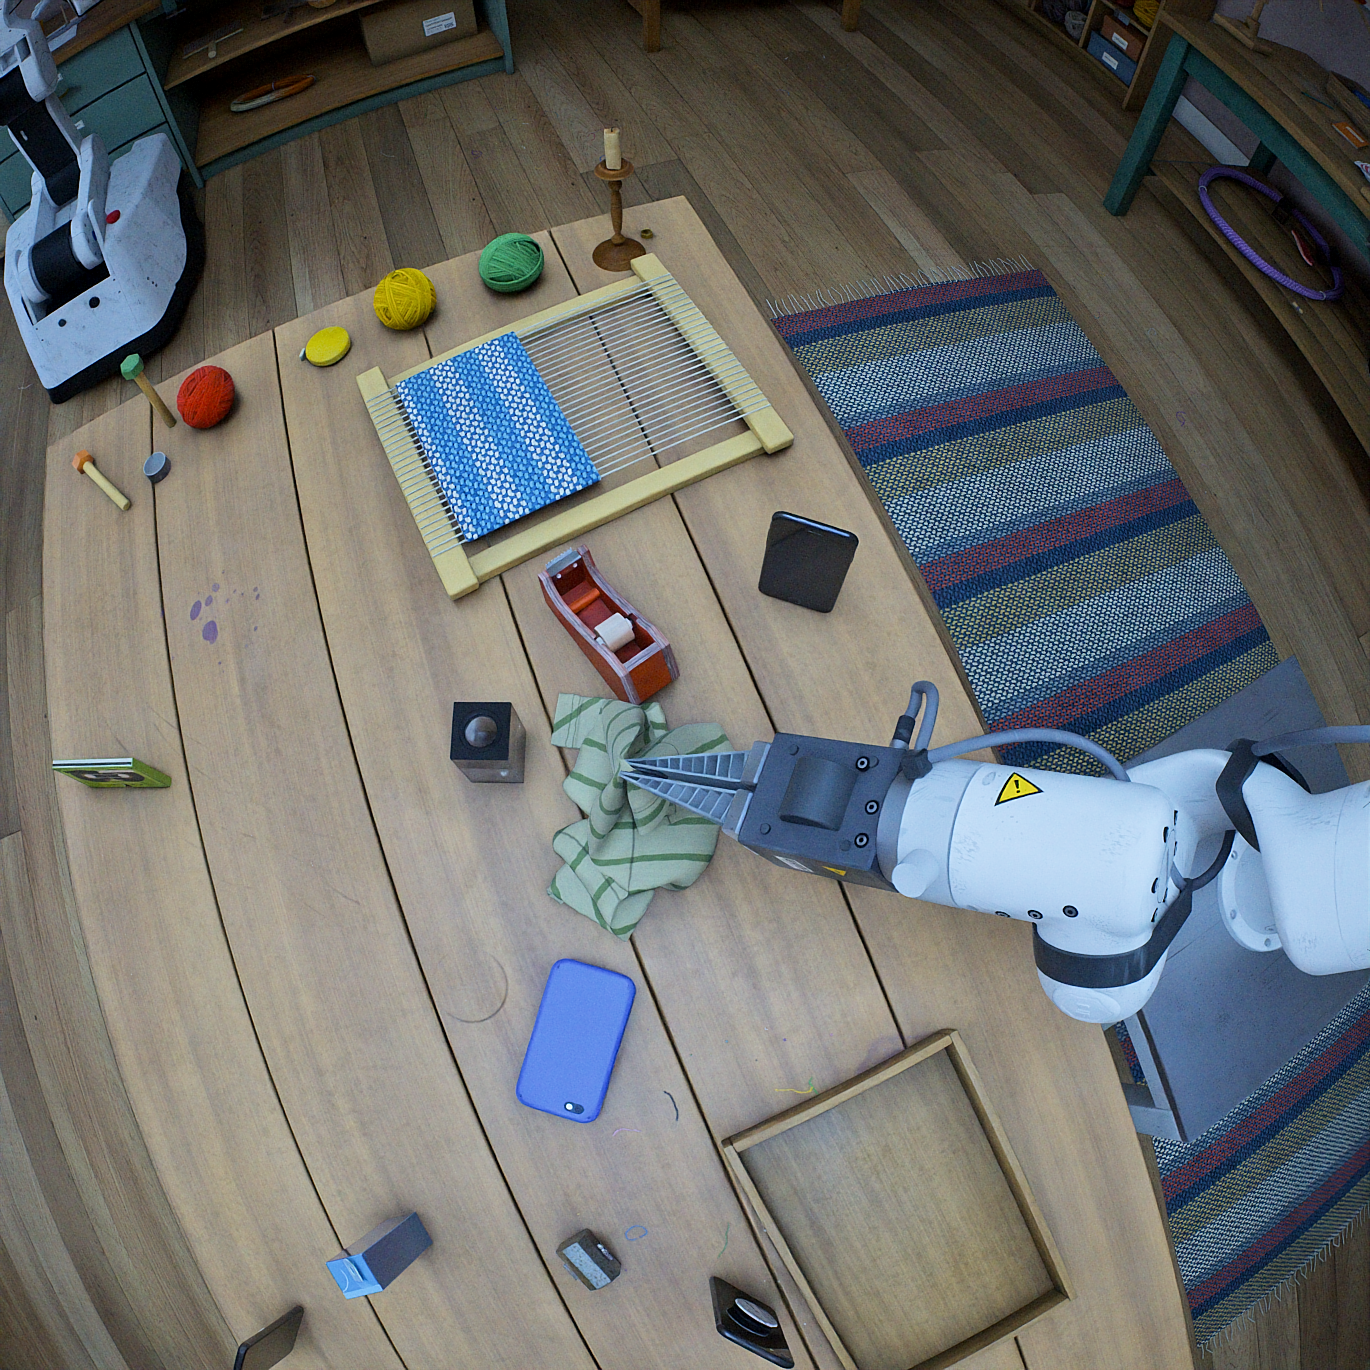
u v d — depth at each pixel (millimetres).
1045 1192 629
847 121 2075
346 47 2136
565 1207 632
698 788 552
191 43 1707
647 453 842
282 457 845
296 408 865
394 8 1881
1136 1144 639
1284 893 304
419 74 2037
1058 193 2013
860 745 485
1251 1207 1213
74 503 836
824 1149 644
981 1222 618
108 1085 1293
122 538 819
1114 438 1732
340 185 1994
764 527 818
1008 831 399
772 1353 476
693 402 862
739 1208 634
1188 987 667
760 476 835
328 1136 644
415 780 743
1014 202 1984
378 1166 637
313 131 2093
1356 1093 1270
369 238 1912
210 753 747
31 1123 1245
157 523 824
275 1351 520
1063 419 1741
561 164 1991
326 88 2043
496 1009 685
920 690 491
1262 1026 650
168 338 1832
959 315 1826
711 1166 645
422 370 858
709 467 820
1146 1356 557
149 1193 1227
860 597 798
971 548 1637
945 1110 652
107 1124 1266
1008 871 397
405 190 1972
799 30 2266
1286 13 1400
